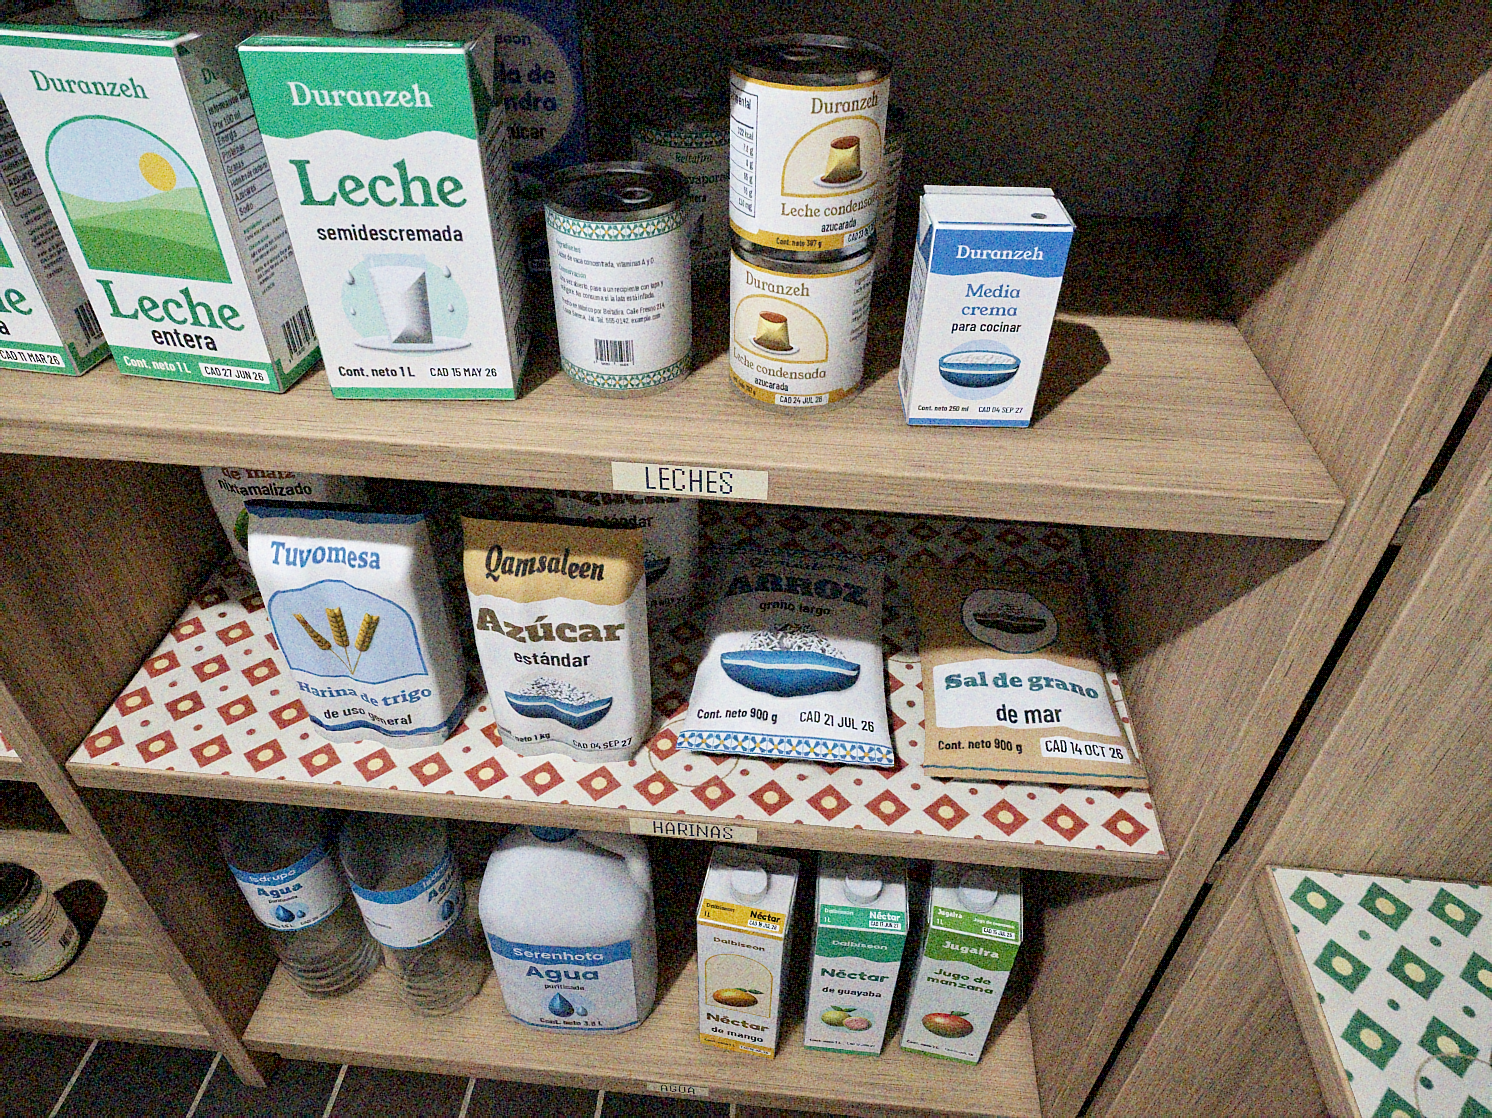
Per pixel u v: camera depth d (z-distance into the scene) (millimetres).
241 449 506
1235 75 636
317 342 548
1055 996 897
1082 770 680
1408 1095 491
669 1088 937
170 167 454
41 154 462
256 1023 964
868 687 727
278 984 994
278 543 619
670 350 522
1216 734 597
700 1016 921
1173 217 732
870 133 445
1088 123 707
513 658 650
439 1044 952
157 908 812
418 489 950
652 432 503
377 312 490
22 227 488
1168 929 694
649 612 810
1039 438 505
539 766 700
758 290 483
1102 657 792
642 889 869
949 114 712
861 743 692
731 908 824
